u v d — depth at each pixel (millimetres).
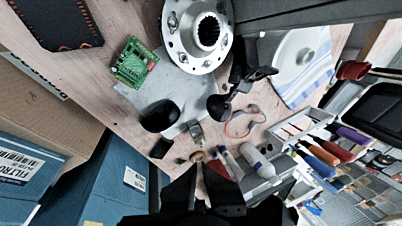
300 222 4676
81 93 209
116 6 164
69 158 209
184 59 188
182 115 305
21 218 131
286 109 441
